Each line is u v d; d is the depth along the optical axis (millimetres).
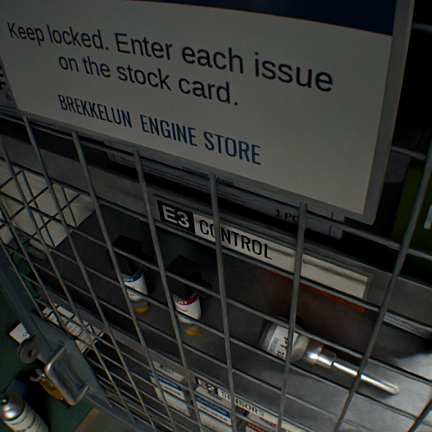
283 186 198
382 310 223
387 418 438
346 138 165
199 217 303
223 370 500
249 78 172
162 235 666
